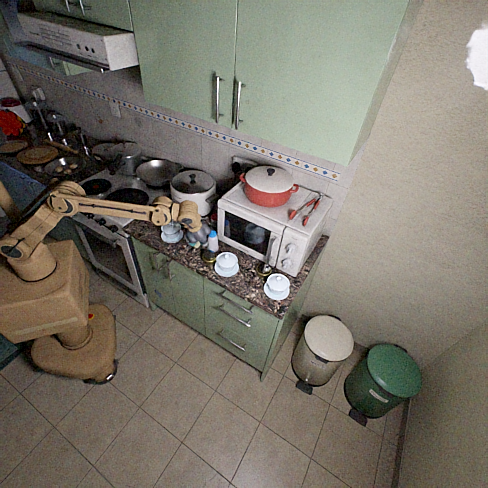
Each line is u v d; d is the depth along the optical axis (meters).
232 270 1.374
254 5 0.862
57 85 2.134
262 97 1.016
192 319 1.864
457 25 0.896
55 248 1.397
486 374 1.229
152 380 1.830
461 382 1.369
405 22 0.771
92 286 2.312
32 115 2.184
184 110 1.235
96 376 1.685
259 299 1.277
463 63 0.935
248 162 1.577
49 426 1.620
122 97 1.843
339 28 0.786
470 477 1.067
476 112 0.986
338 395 1.839
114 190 1.780
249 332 1.549
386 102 1.105
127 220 1.588
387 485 1.534
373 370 1.536
